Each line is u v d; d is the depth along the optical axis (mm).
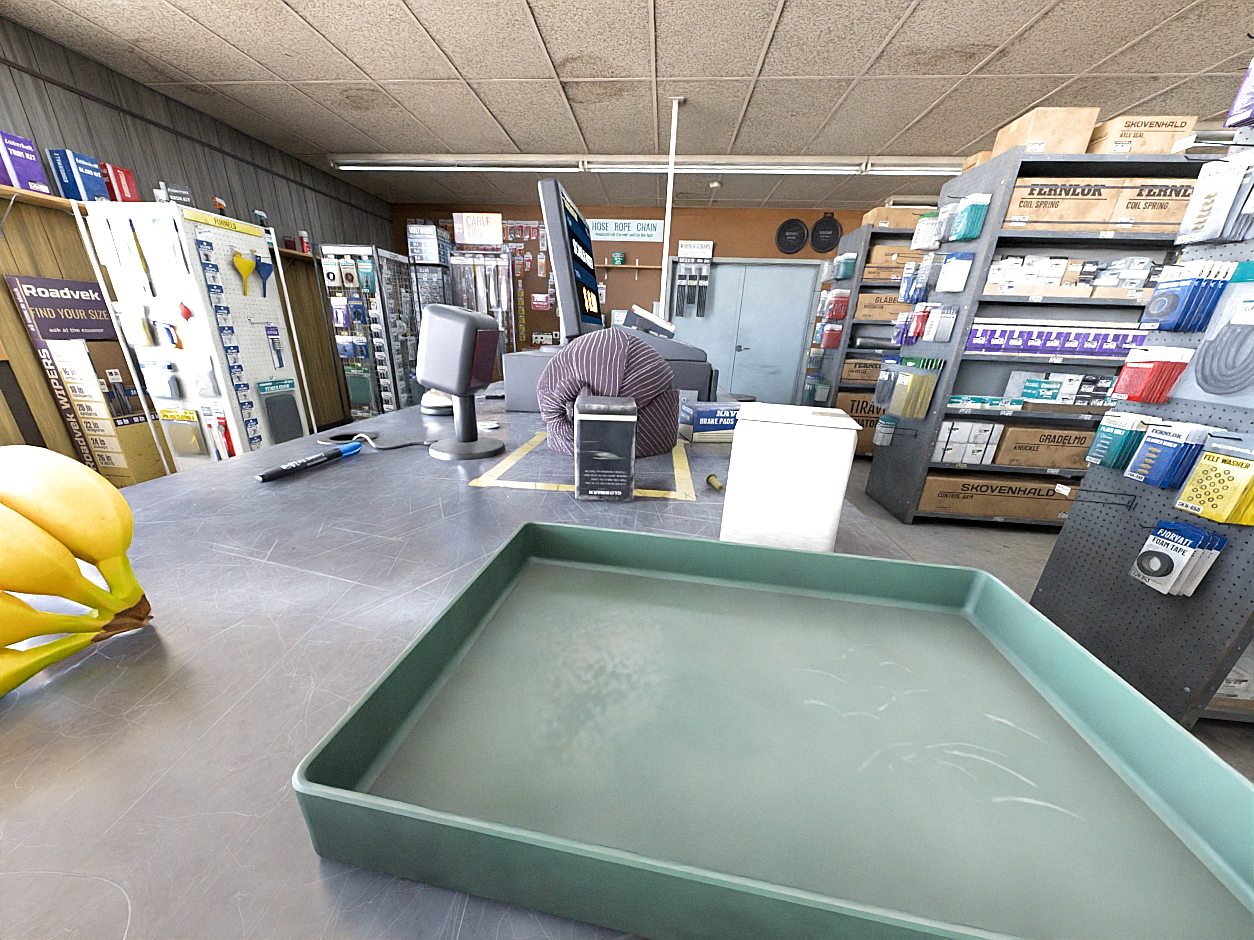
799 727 179
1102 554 1623
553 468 514
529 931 118
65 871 127
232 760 160
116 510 214
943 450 2695
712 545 274
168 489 408
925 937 96
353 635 227
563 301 807
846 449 293
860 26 2094
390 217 5479
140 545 307
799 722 181
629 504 415
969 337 2464
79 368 2448
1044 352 2452
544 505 405
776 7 1995
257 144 3676
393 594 263
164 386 2416
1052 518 2772
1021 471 2681
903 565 257
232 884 125
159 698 185
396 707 166
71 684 190
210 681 195
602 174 4193
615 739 170
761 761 164
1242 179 1236
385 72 2635
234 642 219
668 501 426
